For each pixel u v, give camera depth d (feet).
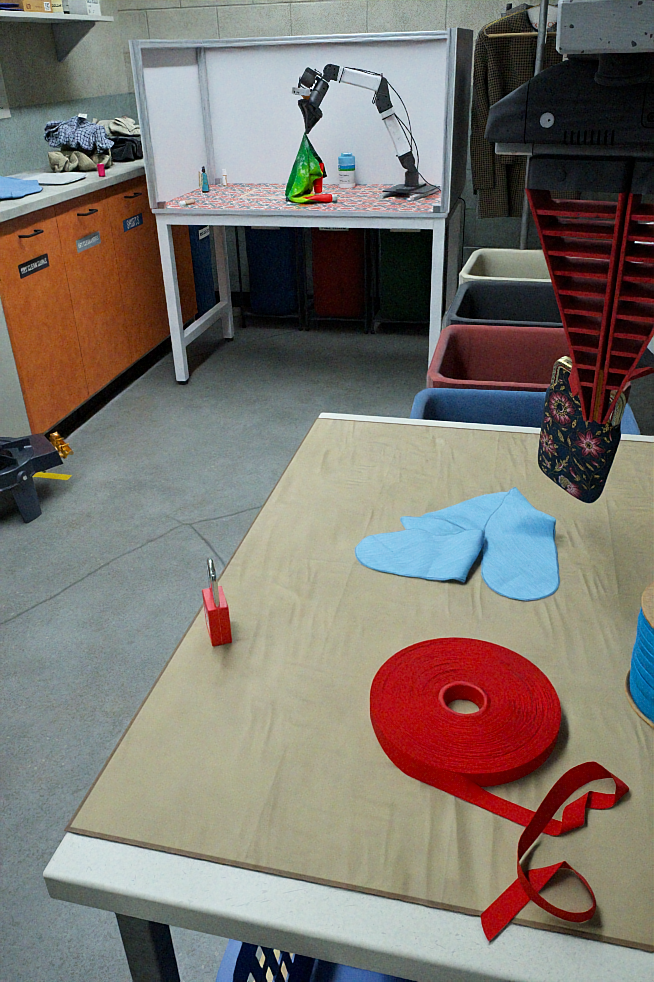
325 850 1.945
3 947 4.702
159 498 9.400
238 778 2.146
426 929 1.769
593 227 1.131
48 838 5.352
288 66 12.144
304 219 10.872
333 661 2.544
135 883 1.888
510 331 7.131
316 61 12.017
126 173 11.579
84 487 9.694
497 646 2.505
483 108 9.956
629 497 3.397
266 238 14.163
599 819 1.999
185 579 7.940
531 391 5.947
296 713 2.349
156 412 11.653
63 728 6.226
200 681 2.481
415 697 2.318
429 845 1.949
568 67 1.007
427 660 2.457
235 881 1.885
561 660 2.517
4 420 10.074
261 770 2.167
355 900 1.834
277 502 3.447
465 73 10.752
